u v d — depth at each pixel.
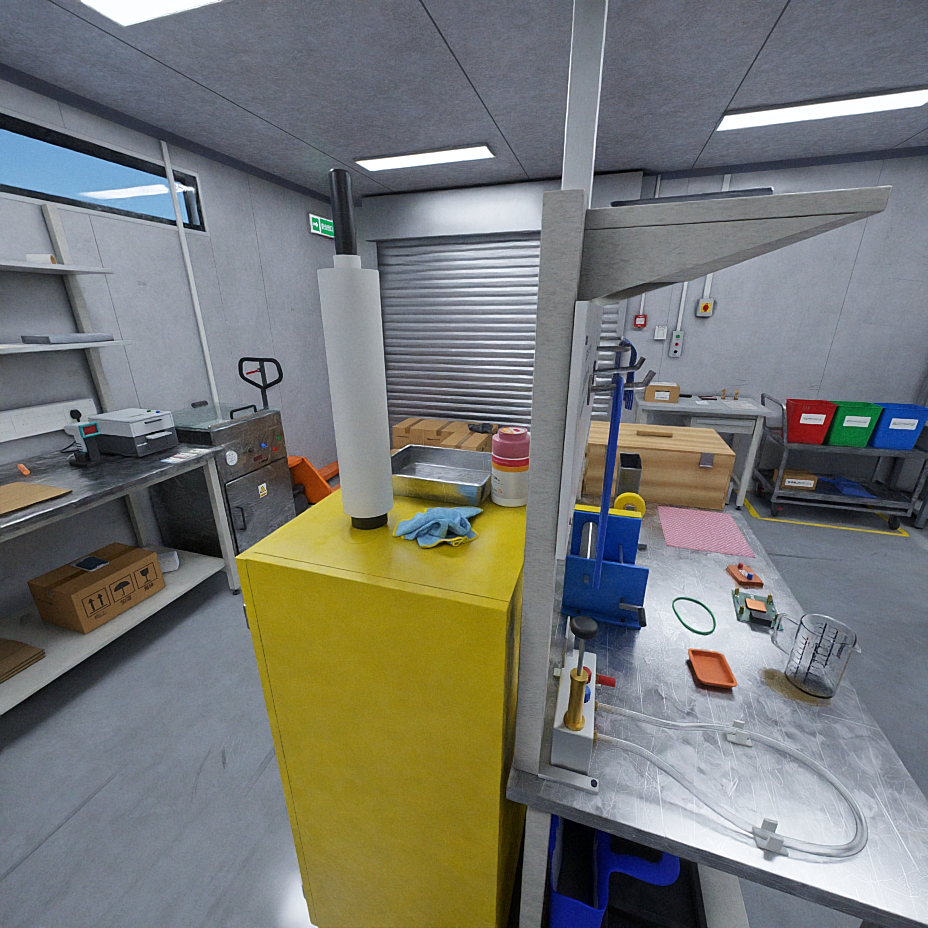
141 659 1.979
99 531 2.365
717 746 0.728
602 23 1.209
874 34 1.645
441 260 3.950
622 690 0.835
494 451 0.847
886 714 1.694
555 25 1.565
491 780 0.683
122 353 2.386
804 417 3.102
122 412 2.119
